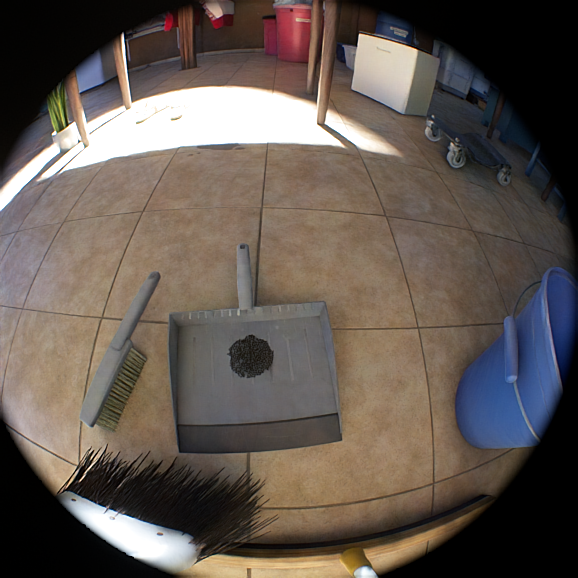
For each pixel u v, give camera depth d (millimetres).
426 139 967
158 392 391
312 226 592
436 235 605
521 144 1287
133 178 702
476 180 818
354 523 282
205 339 442
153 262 529
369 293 504
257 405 387
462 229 630
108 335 437
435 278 531
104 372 340
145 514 179
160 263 528
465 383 369
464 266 556
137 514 170
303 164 734
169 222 592
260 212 612
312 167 727
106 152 831
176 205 625
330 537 270
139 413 368
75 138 898
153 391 391
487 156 795
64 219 616
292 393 399
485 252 590
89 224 596
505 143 1354
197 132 863
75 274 508
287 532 277
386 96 1131
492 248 603
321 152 782
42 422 322
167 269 520
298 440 361
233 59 2052
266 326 459
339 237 578
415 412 382
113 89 1728
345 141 843
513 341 230
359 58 1088
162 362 419
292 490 319
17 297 465
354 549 215
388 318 476
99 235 573
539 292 224
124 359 365
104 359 351
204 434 356
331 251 555
